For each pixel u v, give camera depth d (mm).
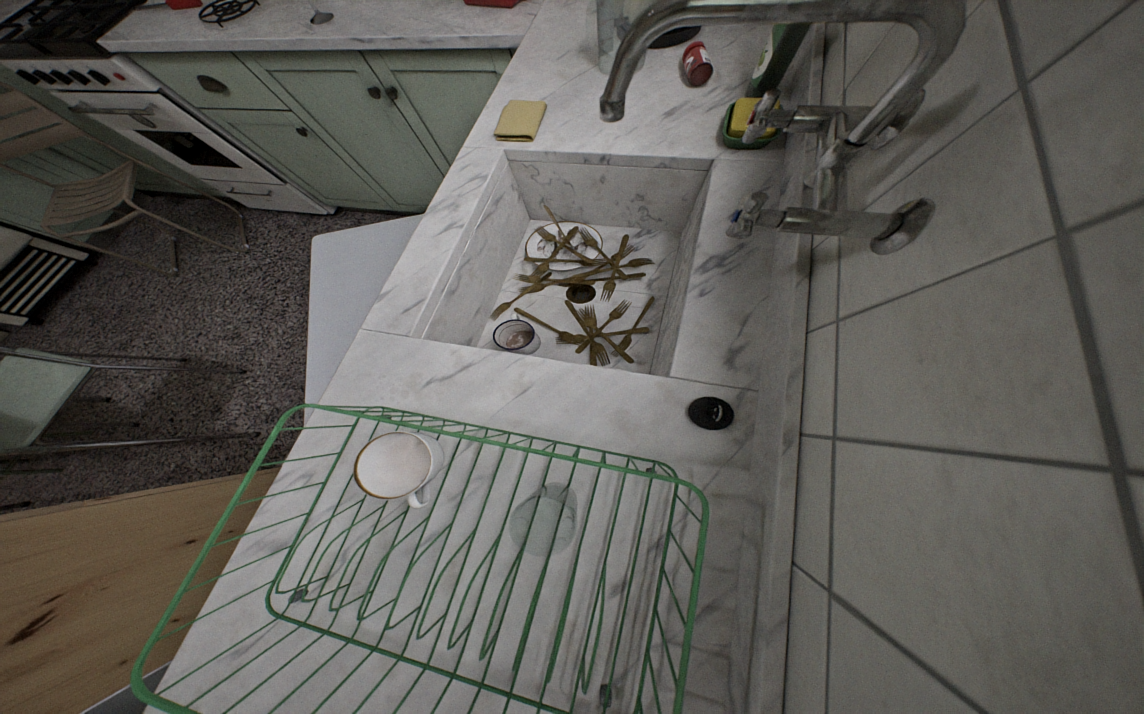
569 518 351
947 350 191
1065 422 135
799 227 259
